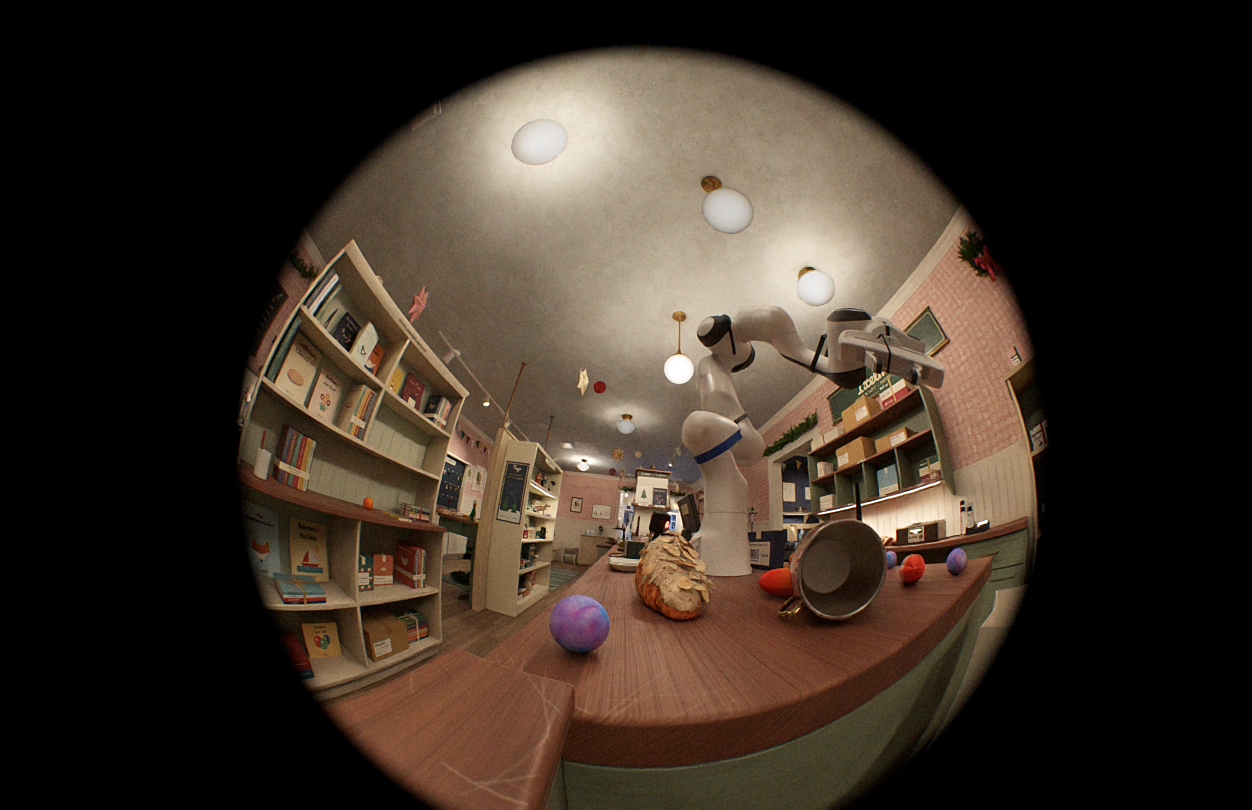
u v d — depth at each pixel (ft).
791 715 0.195
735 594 1.007
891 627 0.308
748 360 2.399
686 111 1.242
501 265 4.561
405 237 2.719
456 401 4.612
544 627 0.476
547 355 8.285
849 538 0.672
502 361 8.563
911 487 3.114
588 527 23.768
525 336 7.289
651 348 7.716
